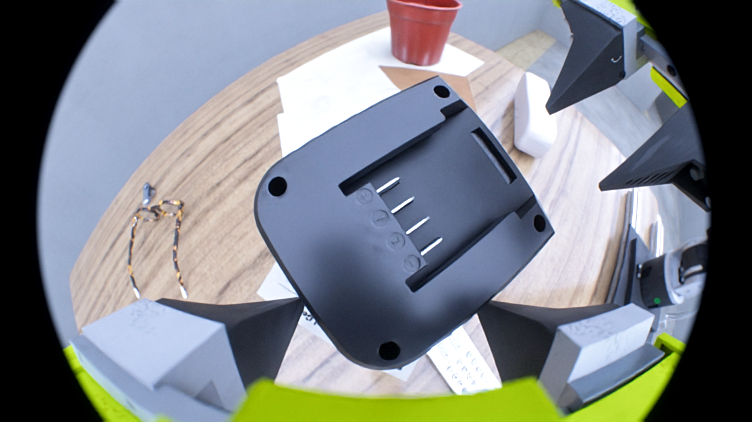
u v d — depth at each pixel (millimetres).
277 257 87
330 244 88
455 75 460
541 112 320
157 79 381
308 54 505
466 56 509
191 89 495
